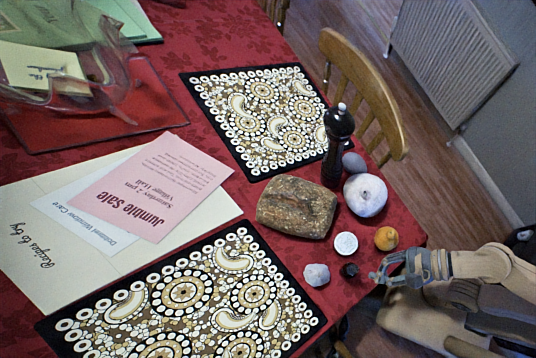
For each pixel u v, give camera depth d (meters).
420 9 1.405
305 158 0.523
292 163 0.506
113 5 0.423
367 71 0.581
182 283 0.367
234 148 0.460
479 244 1.724
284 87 0.551
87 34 0.393
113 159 0.372
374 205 0.476
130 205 0.364
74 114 0.367
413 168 1.645
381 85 0.573
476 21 1.221
